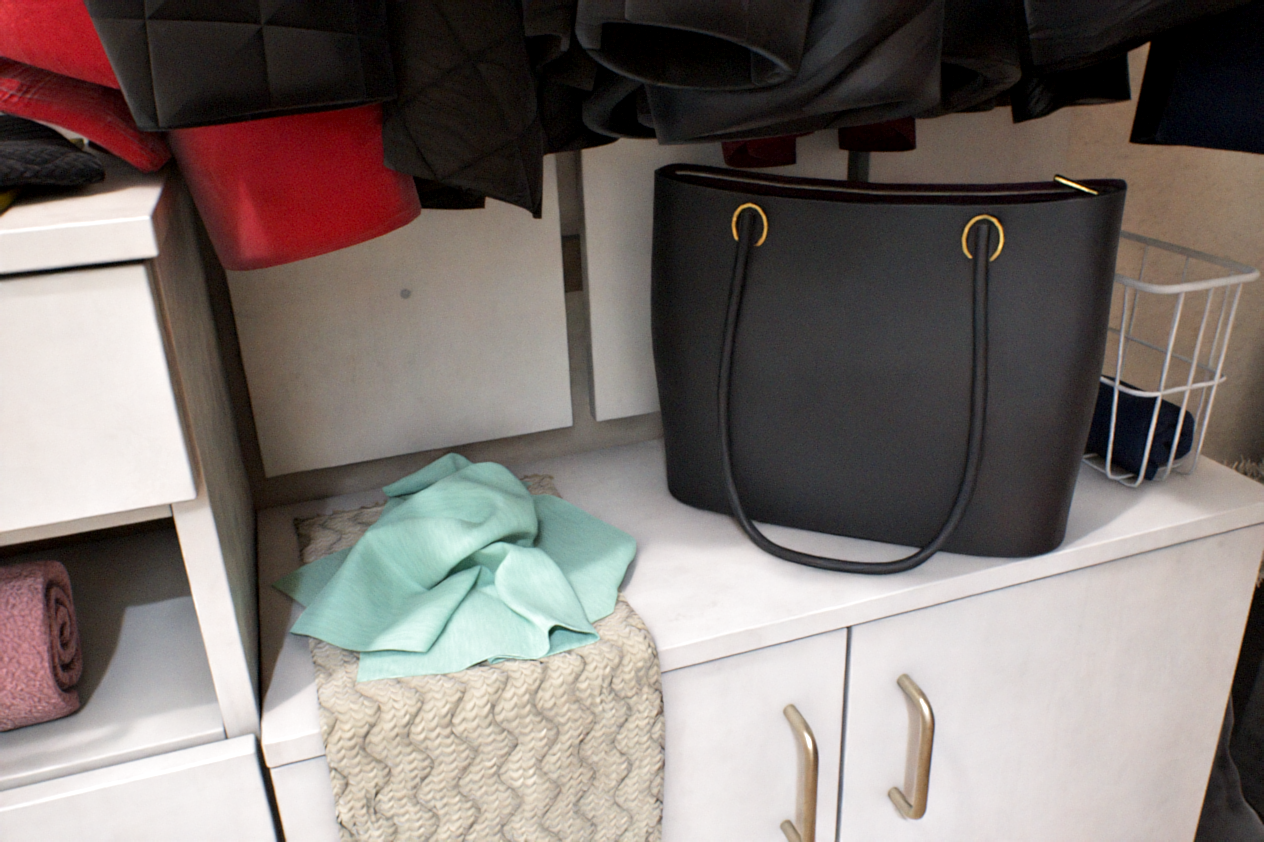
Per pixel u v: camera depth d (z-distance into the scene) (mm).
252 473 789
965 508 651
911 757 712
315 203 501
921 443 657
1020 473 644
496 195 515
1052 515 660
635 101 661
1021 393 624
